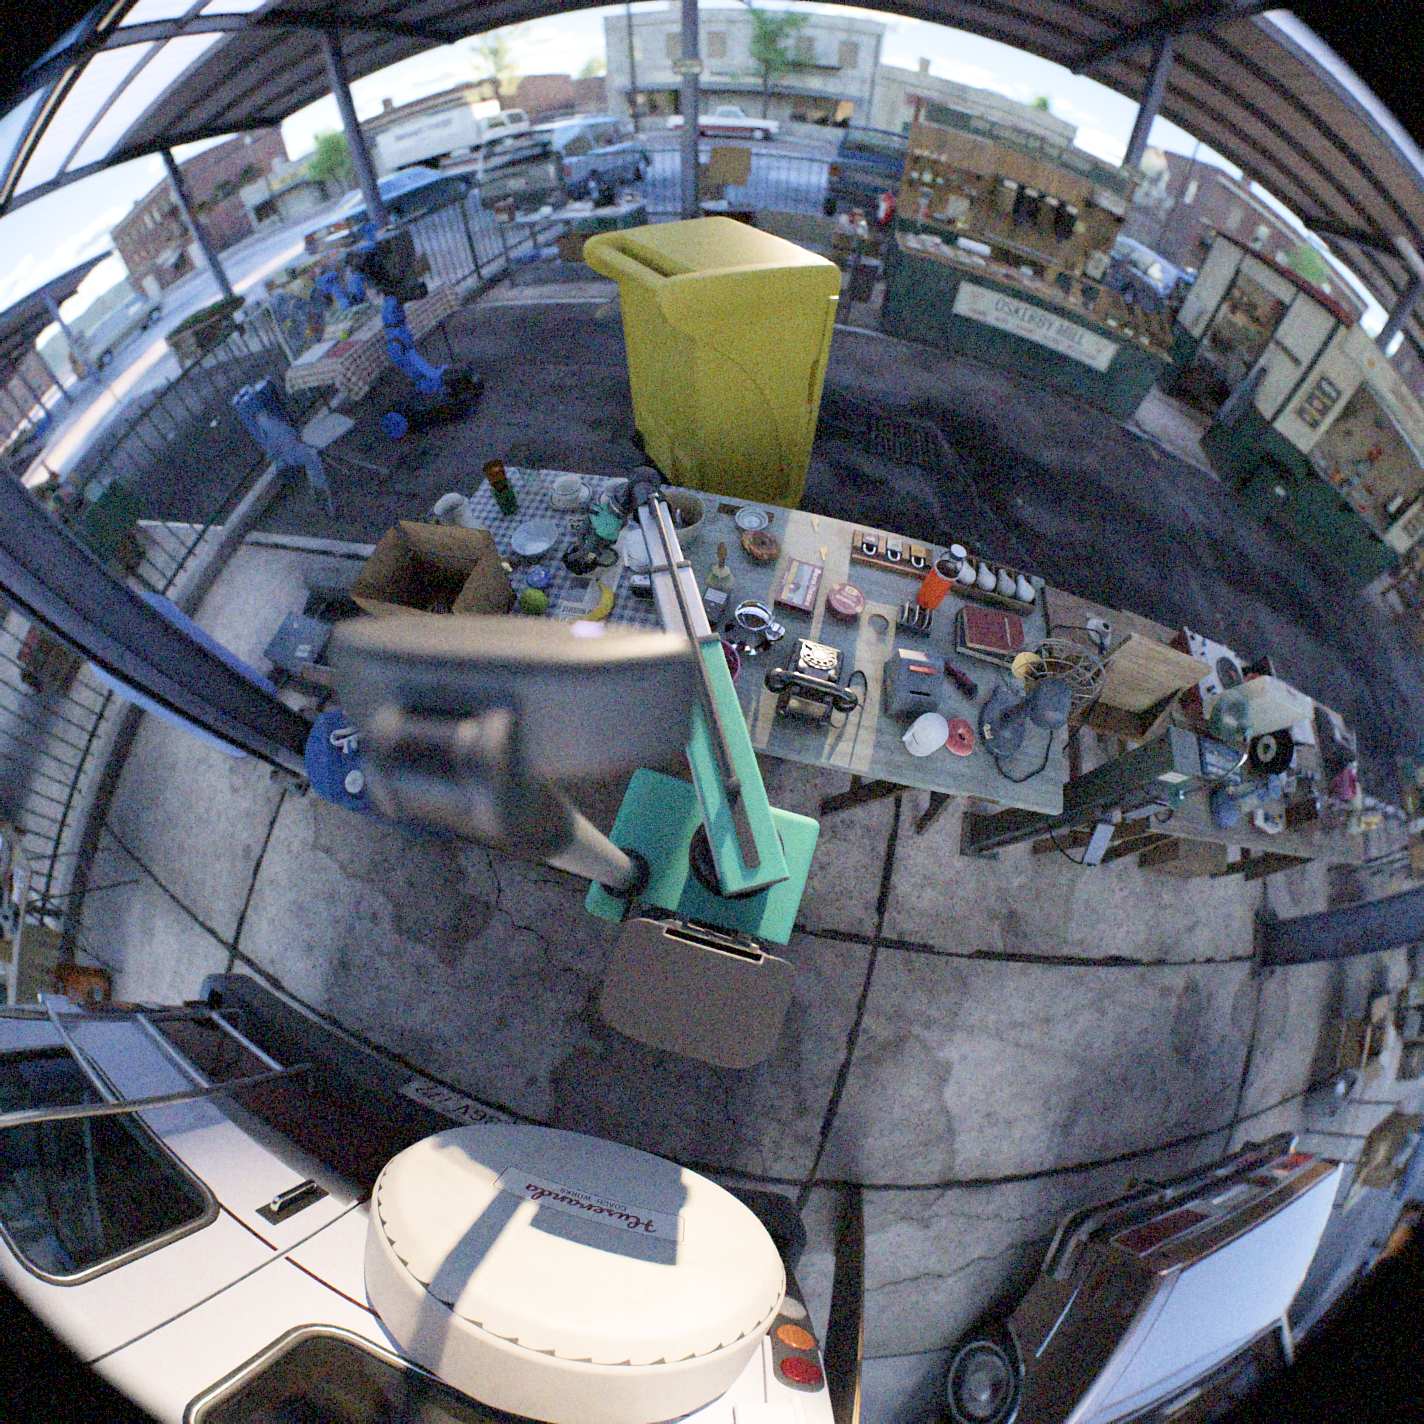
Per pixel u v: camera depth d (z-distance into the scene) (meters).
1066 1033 1.384
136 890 1.550
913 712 1.146
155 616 1.069
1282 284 1.411
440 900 1.685
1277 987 1.224
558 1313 0.280
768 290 1.324
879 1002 1.523
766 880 0.667
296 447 2.016
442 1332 0.218
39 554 0.579
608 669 0.230
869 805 1.845
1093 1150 1.103
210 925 1.540
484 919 1.662
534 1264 0.369
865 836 1.794
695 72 2.783
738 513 1.440
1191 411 3.676
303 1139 0.620
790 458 2.148
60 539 0.642
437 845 1.777
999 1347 0.510
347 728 1.292
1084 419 3.148
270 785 1.857
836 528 1.446
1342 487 1.934
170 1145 0.332
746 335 1.478
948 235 3.406
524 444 2.774
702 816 0.780
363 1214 0.485
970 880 1.700
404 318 2.332
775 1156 1.276
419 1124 0.886
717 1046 0.552
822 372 1.738
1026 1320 0.542
